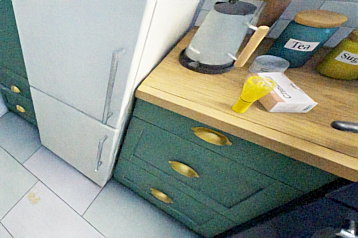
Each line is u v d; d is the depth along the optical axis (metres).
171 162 0.894
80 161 1.366
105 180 1.303
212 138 0.677
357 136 0.512
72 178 1.494
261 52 0.790
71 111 1.077
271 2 0.681
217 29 0.669
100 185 1.370
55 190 1.450
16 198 1.451
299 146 0.516
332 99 0.597
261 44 0.824
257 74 0.657
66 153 1.451
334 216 0.551
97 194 1.388
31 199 1.430
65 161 1.600
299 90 0.588
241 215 0.805
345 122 0.435
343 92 0.608
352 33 0.596
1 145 1.806
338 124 0.436
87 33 0.708
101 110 0.901
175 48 0.893
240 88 0.679
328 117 0.559
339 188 0.514
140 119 0.879
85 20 0.682
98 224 1.260
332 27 0.600
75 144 1.270
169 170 0.950
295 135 0.538
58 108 1.154
